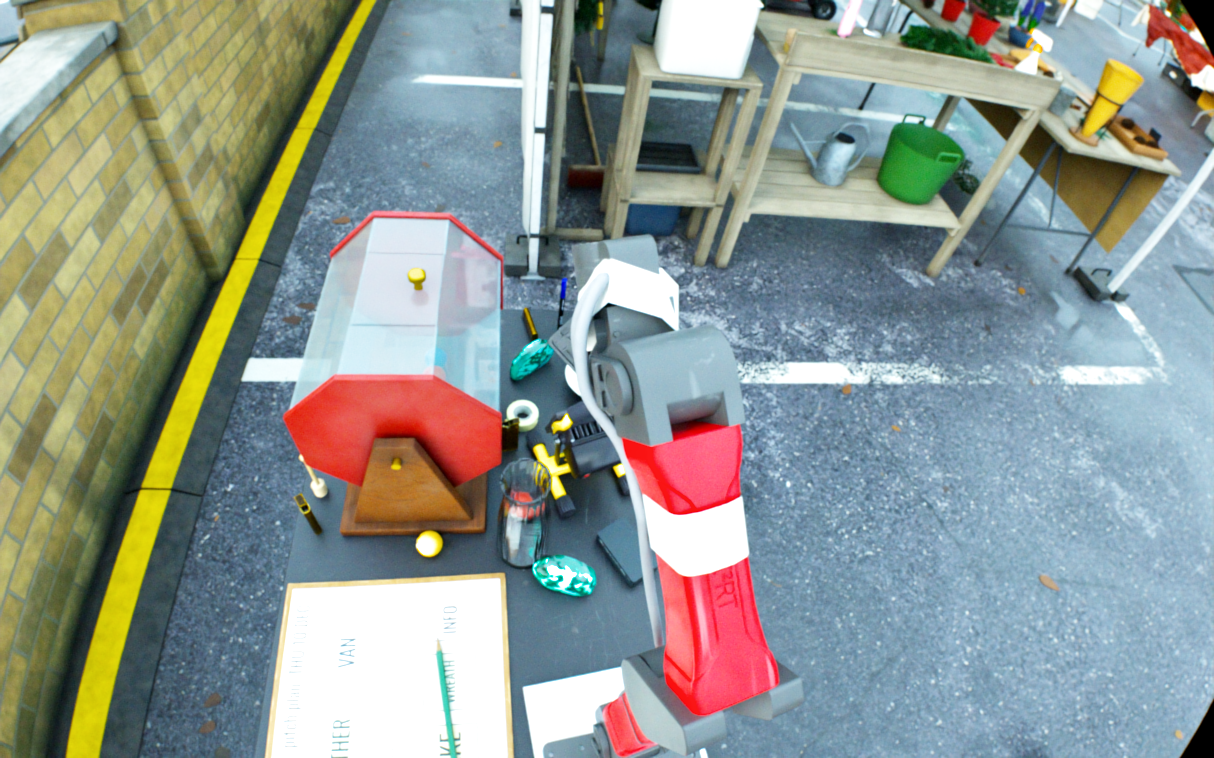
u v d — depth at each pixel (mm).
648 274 405
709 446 364
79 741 1184
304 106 3009
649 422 351
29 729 1121
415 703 760
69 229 1374
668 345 364
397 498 846
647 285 401
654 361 355
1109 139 2331
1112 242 2707
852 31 2220
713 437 365
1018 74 1934
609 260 397
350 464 814
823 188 2523
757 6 1765
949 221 2494
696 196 2332
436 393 707
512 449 1026
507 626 844
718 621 369
